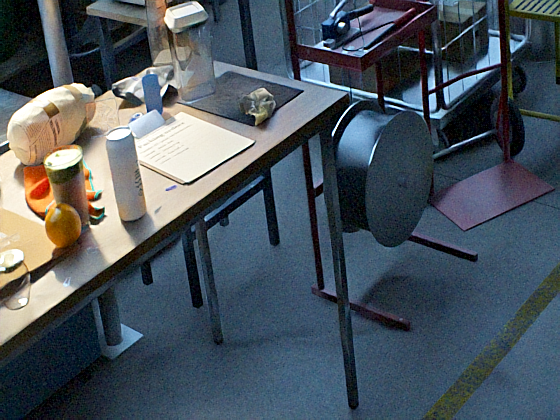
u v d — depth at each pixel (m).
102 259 2.233
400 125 3.357
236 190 2.525
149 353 3.443
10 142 2.650
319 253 3.492
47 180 2.506
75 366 3.279
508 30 4.105
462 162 4.156
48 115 2.635
